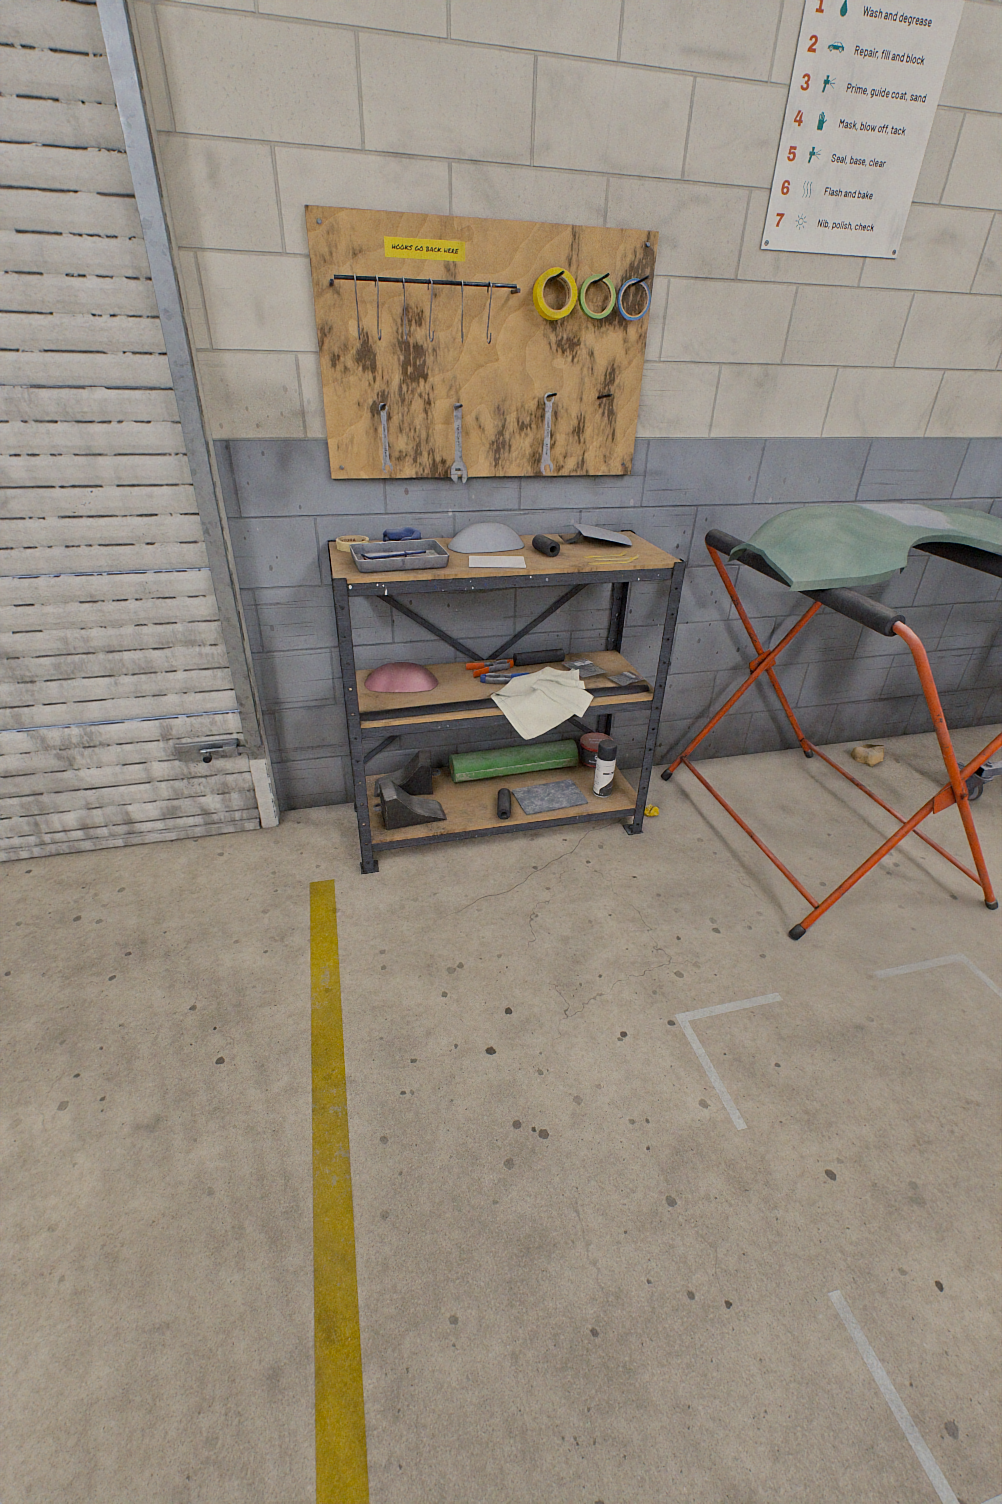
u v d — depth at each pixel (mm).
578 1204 1317
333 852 2203
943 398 2216
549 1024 1666
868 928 1974
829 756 2816
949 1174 1384
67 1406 1050
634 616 2342
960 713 3010
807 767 2736
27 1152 1373
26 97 1351
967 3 1688
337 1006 1693
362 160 1553
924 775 2707
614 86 1598
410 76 1501
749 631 2399
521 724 1975
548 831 2329
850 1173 1381
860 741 2932
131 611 1861
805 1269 1234
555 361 1845
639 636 2388
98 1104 1463
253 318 1651
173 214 1519
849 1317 1174
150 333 1578
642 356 1894
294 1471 996
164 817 2204
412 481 1935
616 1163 1386
